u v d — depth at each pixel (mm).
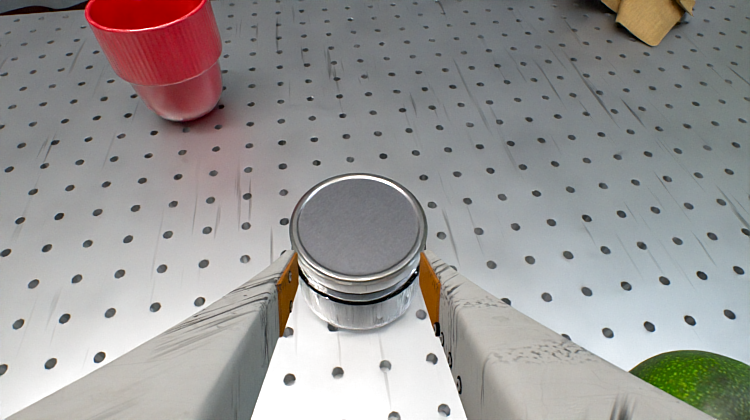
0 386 212
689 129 334
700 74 380
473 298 118
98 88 365
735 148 321
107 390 74
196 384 76
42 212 281
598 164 310
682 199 289
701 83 375
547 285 248
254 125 335
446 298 125
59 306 239
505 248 264
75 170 305
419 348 225
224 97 357
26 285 247
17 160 311
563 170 306
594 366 82
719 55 400
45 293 244
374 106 350
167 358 85
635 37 419
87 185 296
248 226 280
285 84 369
